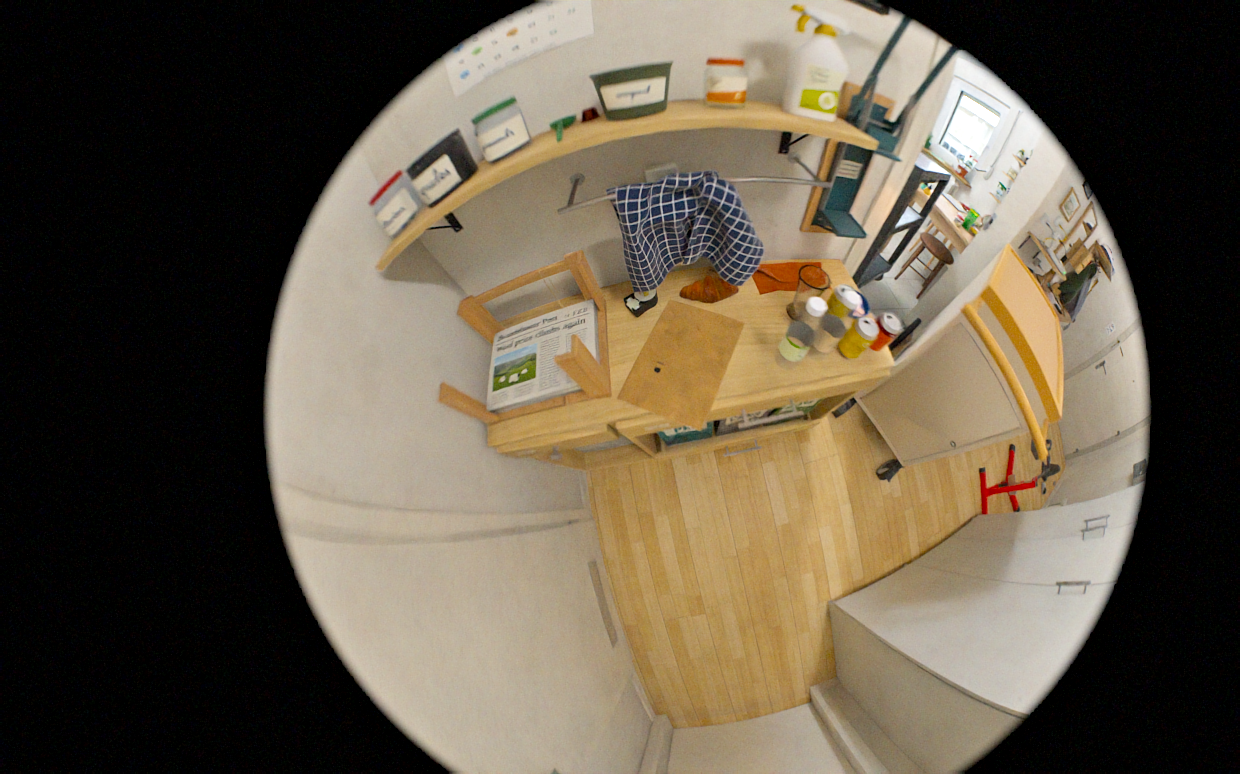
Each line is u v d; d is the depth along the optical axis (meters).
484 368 0.628
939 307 1.196
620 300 0.690
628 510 1.211
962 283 0.959
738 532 1.188
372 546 0.149
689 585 1.112
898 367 0.860
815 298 0.439
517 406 0.577
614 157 0.365
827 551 1.154
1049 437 1.304
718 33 0.119
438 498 0.373
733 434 1.224
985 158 0.682
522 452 0.624
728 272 0.544
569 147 0.214
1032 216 0.316
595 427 0.609
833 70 0.139
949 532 1.143
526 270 0.567
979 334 0.407
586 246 0.570
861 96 0.201
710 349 0.644
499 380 0.570
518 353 0.591
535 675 0.377
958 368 0.613
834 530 1.184
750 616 1.063
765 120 0.226
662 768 0.437
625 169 0.401
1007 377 0.373
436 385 0.424
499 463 0.637
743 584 1.114
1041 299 0.450
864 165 0.403
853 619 0.812
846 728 0.490
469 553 0.393
